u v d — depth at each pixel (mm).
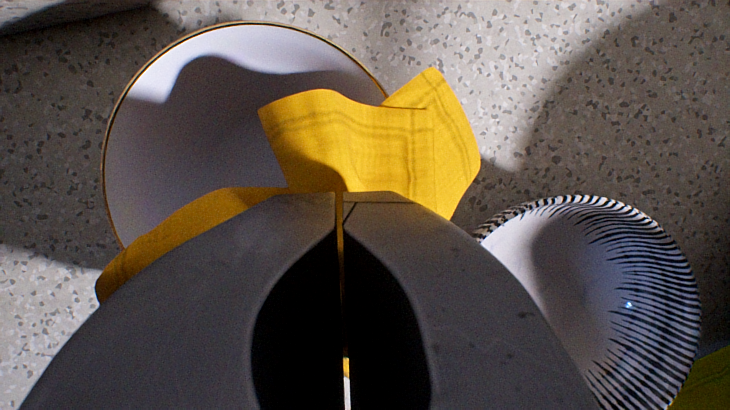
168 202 173
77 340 60
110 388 53
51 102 209
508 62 219
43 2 180
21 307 216
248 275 72
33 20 194
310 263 82
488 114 221
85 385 53
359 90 156
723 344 239
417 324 62
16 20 191
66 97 209
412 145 146
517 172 224
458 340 58
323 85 171
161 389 53
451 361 55
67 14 195
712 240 233
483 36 218
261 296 67
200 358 56
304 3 211
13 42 205
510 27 218
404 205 101
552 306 226
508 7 217
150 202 164
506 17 217
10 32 201
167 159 173
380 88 148
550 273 225
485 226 187
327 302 93
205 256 79
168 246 149
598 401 212
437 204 154
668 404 192
